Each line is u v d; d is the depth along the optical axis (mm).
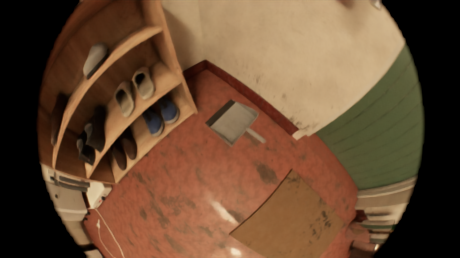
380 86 139
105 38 169
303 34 237
